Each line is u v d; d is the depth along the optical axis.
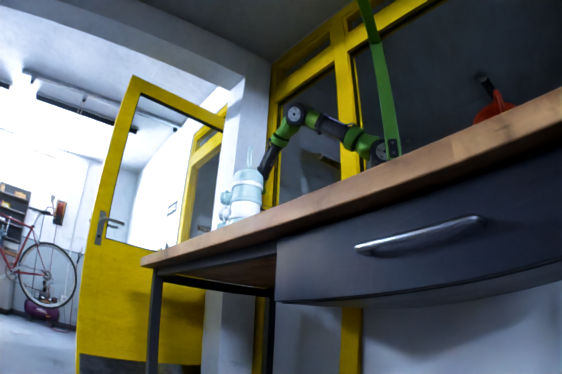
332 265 0.532
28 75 3.049
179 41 2.087
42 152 4.602
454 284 0.374
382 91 0.744
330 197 0.523
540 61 2.195
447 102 3.022
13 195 3.925
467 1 1.874
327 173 4.696
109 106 3.762
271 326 1.519
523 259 0.290
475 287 0.419
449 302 0.774
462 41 2.254
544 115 0.270
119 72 3.190
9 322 2.697
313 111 1.039
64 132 4.318
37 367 1.489
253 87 2.387
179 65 2.251
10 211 3.964
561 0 1.508
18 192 4.033
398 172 0.430
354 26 2.309
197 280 1.377
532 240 0.287
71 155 4.919
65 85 3.247
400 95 3.022
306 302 0.582
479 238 0.346
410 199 0.448
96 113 3.864
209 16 2.142
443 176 0.395
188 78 3.328
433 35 2.264
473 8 1.918
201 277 1.415
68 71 3.091
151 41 2.013
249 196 0.886
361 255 0.491
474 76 2.606
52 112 3.816
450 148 0.371
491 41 2.170
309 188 5.212
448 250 0.377
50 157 4.697
